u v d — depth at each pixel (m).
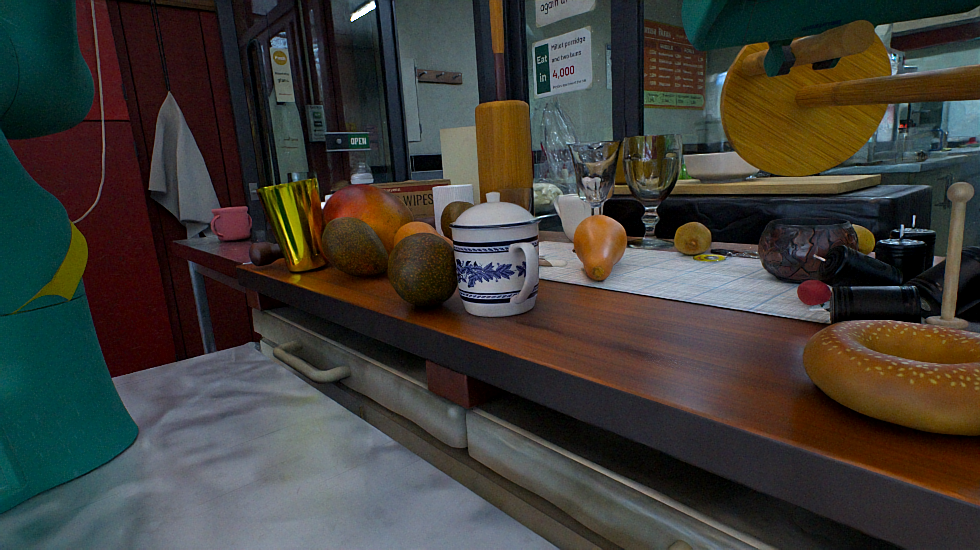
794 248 0.518
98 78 2.061
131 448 0.479
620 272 0.645
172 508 0.386
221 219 1.331
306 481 0.409
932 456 0.236
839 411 0.281
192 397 0.585
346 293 0.635
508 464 0.431
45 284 0.426
